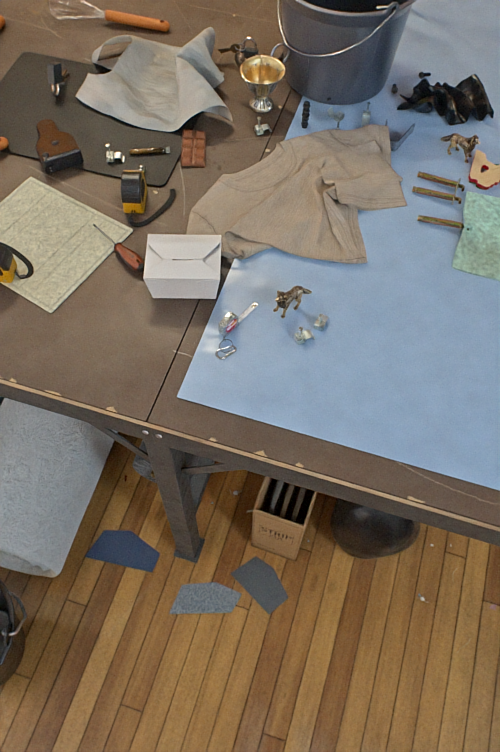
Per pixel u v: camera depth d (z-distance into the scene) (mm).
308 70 1385
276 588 1777
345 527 1680
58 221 1264
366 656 1696
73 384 1091
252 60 1389
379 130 1360
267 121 1416
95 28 1572
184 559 1812
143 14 1602
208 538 1844
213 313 1163
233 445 1040
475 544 1844
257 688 1656
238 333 1143
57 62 1414
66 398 1081
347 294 1187
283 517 1680
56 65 1396
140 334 1141
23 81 1465
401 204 1295
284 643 1710
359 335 1144
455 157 1366
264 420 1060
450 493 1004
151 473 1834
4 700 1636
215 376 1100
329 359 1119
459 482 1013
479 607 1760
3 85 1457
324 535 1852
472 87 1446
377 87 1436
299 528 1561
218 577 1791
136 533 1849
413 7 1627
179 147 1366
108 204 1291
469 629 1732
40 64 1495
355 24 1257
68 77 1474
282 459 1029
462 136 1334
